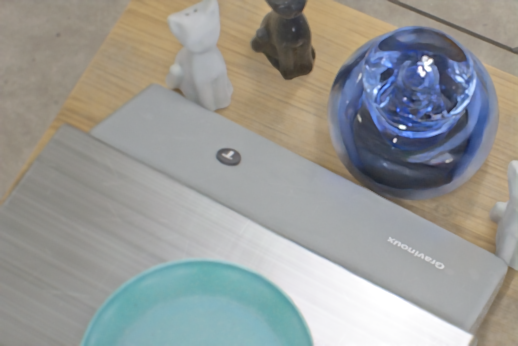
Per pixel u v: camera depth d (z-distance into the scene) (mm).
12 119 2089
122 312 961
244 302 978
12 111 2094
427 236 1080
